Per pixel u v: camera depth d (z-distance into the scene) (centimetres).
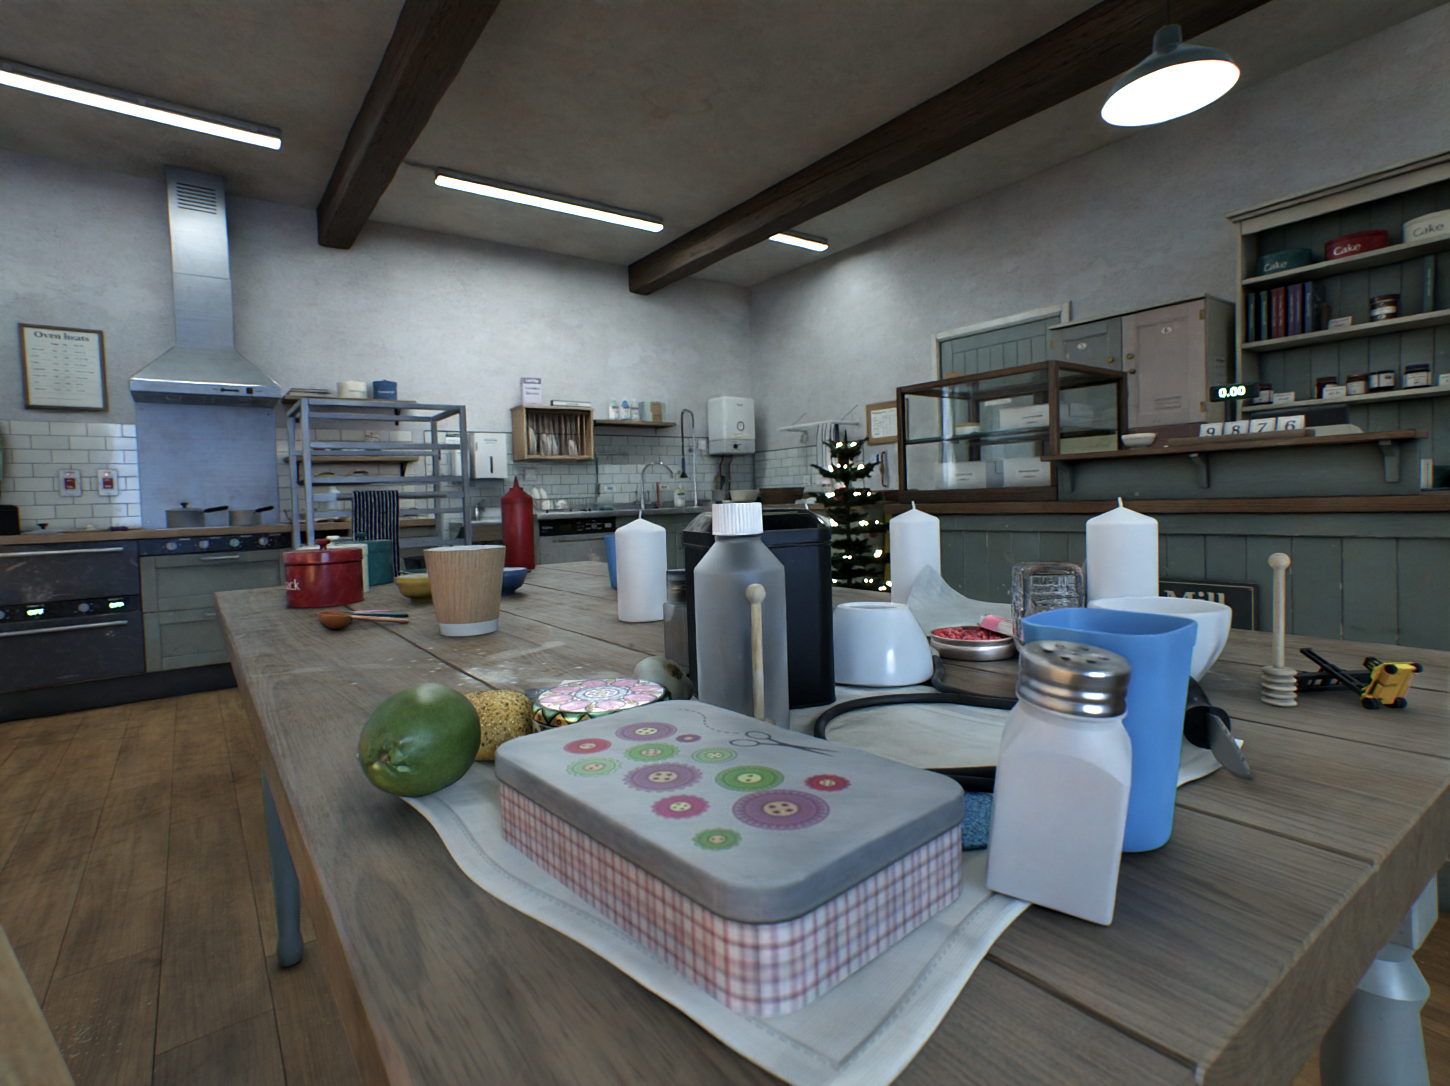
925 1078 20.2
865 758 33.1
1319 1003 26.3
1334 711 50.9
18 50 308.3
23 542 346.6
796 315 637.9
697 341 655.3
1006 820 28.0
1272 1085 23.5
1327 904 28.0
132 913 176.5
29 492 392.9
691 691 56.8
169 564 381.8
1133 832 31.1
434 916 28.9
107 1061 129.6
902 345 547.4
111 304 413.2
